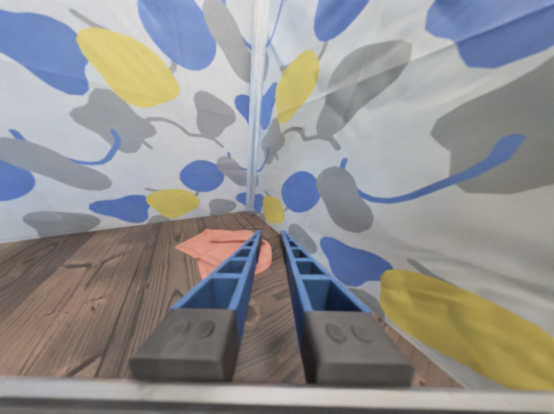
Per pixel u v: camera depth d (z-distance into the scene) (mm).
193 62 212
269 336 128
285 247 92
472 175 87
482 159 83
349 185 154
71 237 237
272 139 264
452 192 94
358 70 127
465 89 83
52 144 187
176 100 224
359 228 153
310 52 164
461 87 84
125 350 111
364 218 147
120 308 139
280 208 286
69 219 236
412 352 125
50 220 225
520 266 79
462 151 88
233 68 238
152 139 235
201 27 198
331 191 175
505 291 84
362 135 134
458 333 104
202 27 198
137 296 152
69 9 148
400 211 120
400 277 129
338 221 174
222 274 58
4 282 154
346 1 125
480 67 78
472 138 84
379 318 151
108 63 176
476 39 77
